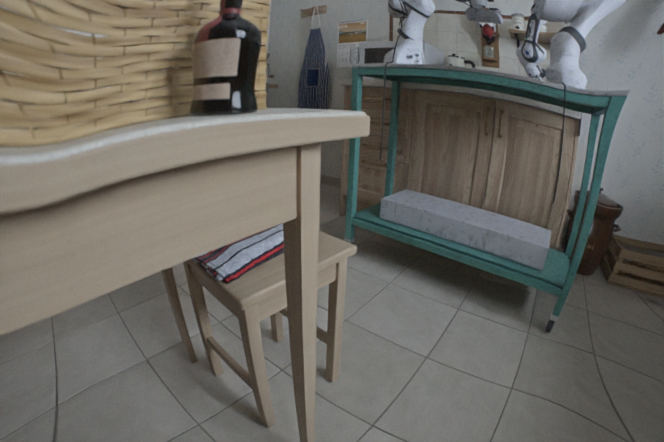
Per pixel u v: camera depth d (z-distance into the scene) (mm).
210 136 188
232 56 214
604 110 726
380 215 1493
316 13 2375
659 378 724
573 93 711
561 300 908
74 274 160
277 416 720
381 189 1884
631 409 633
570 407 633
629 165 1259
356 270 1476
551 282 947
